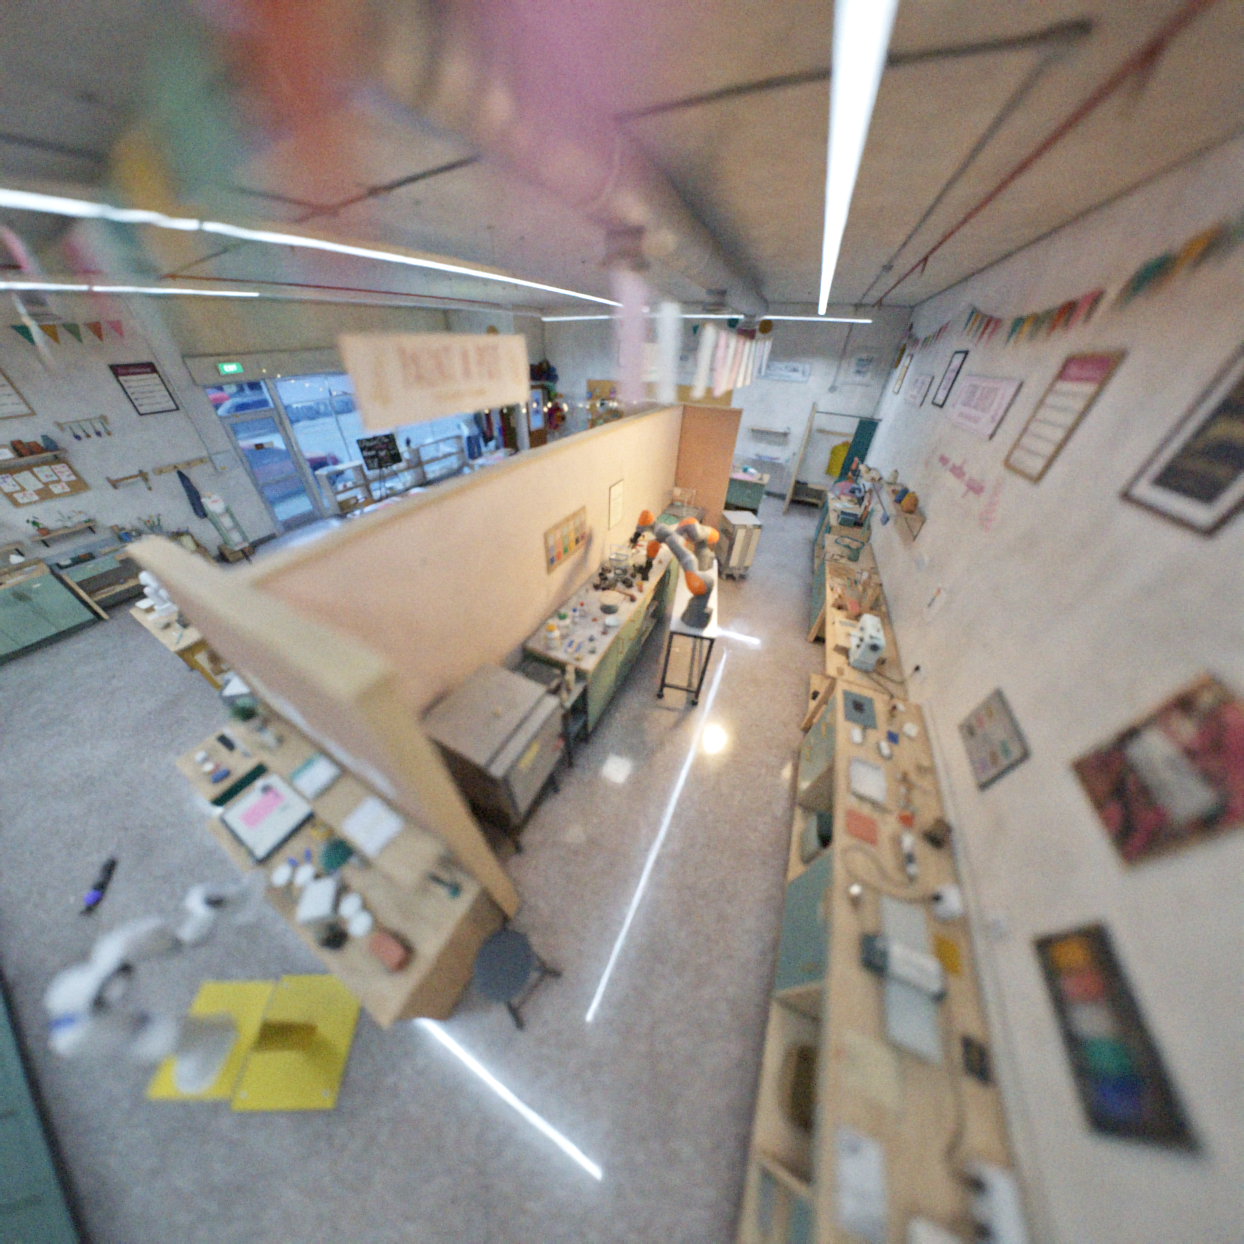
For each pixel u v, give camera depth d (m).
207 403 5.028
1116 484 1.306
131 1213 1.189
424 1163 1.362
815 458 7.436
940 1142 0.935
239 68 0.900
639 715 3.375
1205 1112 0.618
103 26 0.826
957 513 2.557
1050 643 1.437
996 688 1.683
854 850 1.628
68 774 2.697
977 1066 1.054
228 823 1.777
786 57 1.038
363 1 0.538
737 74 1.125
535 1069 1.608
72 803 2.511
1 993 1.653
